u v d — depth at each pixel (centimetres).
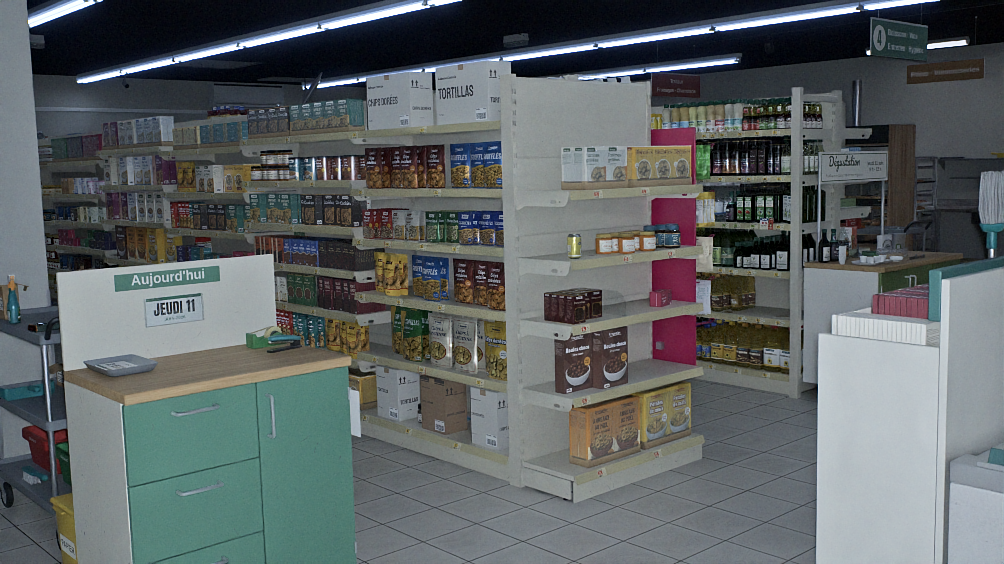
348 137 576.8
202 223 740.6
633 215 534.2
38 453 475.2
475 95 497.7
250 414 333.4
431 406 549.1
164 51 1113.7
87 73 1311.3
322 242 616.1
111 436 313.9
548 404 473.3
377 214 577.9
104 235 887.5
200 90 1484.1
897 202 1092.2
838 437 251.2
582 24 983.2
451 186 582.5
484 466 514.1
